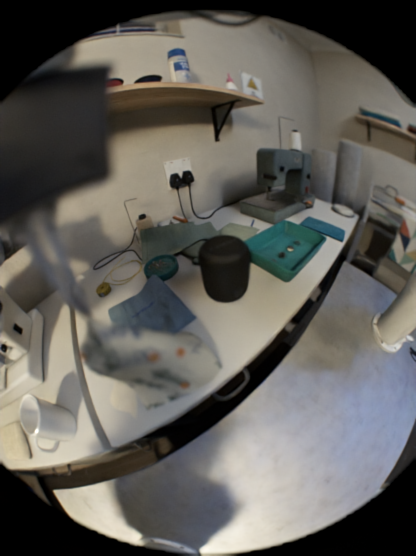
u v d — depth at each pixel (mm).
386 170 657
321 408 195
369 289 358
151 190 562
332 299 365
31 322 288
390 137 393
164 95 270
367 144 662
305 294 343
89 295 435
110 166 77
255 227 596
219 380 242
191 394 229
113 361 159
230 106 402
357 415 154
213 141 576
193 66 271
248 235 509
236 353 274
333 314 333
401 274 626
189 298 381
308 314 1135
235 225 618
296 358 282
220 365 254
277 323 304
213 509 83
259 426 202
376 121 350
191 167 601
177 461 166
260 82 431
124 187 492
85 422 178
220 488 120
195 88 253
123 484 112
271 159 481
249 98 342
